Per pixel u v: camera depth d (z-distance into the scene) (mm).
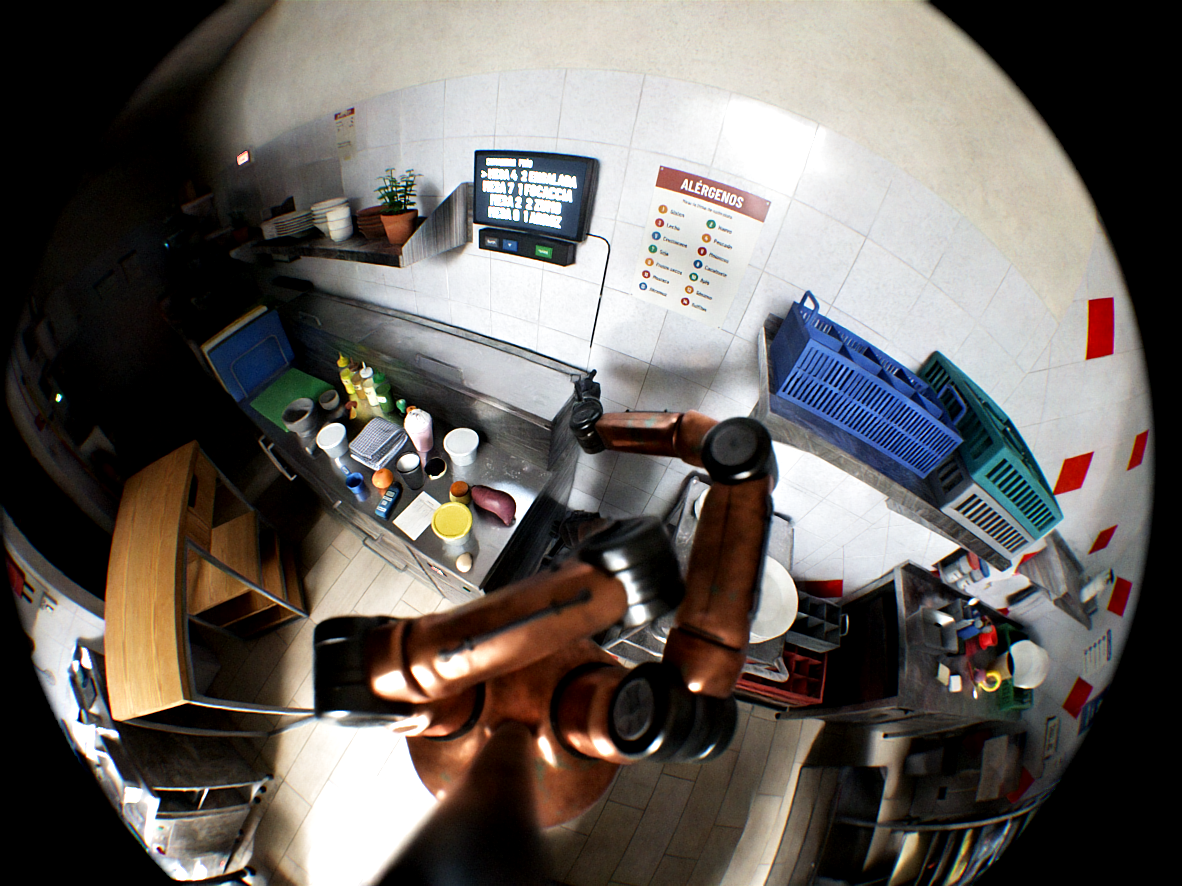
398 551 1111
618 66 431
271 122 662
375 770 974
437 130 667
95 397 848
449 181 795
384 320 1200
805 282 640
